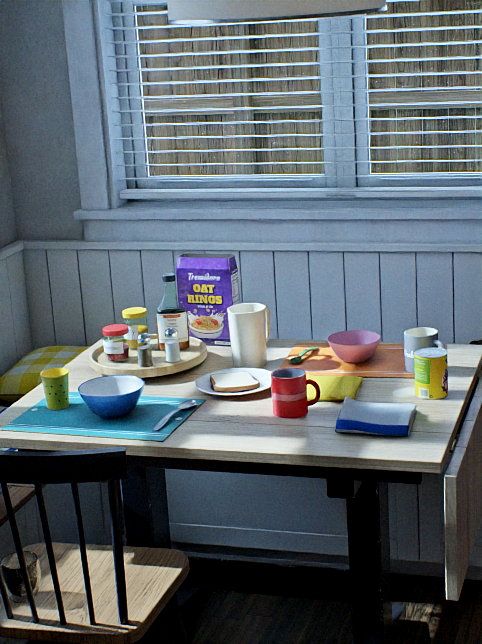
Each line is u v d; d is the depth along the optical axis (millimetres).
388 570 3119
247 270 3969
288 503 3644
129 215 4019
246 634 3405
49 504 3383
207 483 3704
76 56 3949
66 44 3947
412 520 3538
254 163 3919
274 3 2557
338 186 3949
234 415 2875
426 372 2879
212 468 2810
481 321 3795
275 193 3926
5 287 4075
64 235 4156
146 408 2947
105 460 2410
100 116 3989
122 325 3236
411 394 2936
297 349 3322
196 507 3737
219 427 2806
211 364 3253
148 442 2744
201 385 3048
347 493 2753
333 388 2977
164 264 4047
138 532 3197
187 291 3391
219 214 3929
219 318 3378
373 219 3791
